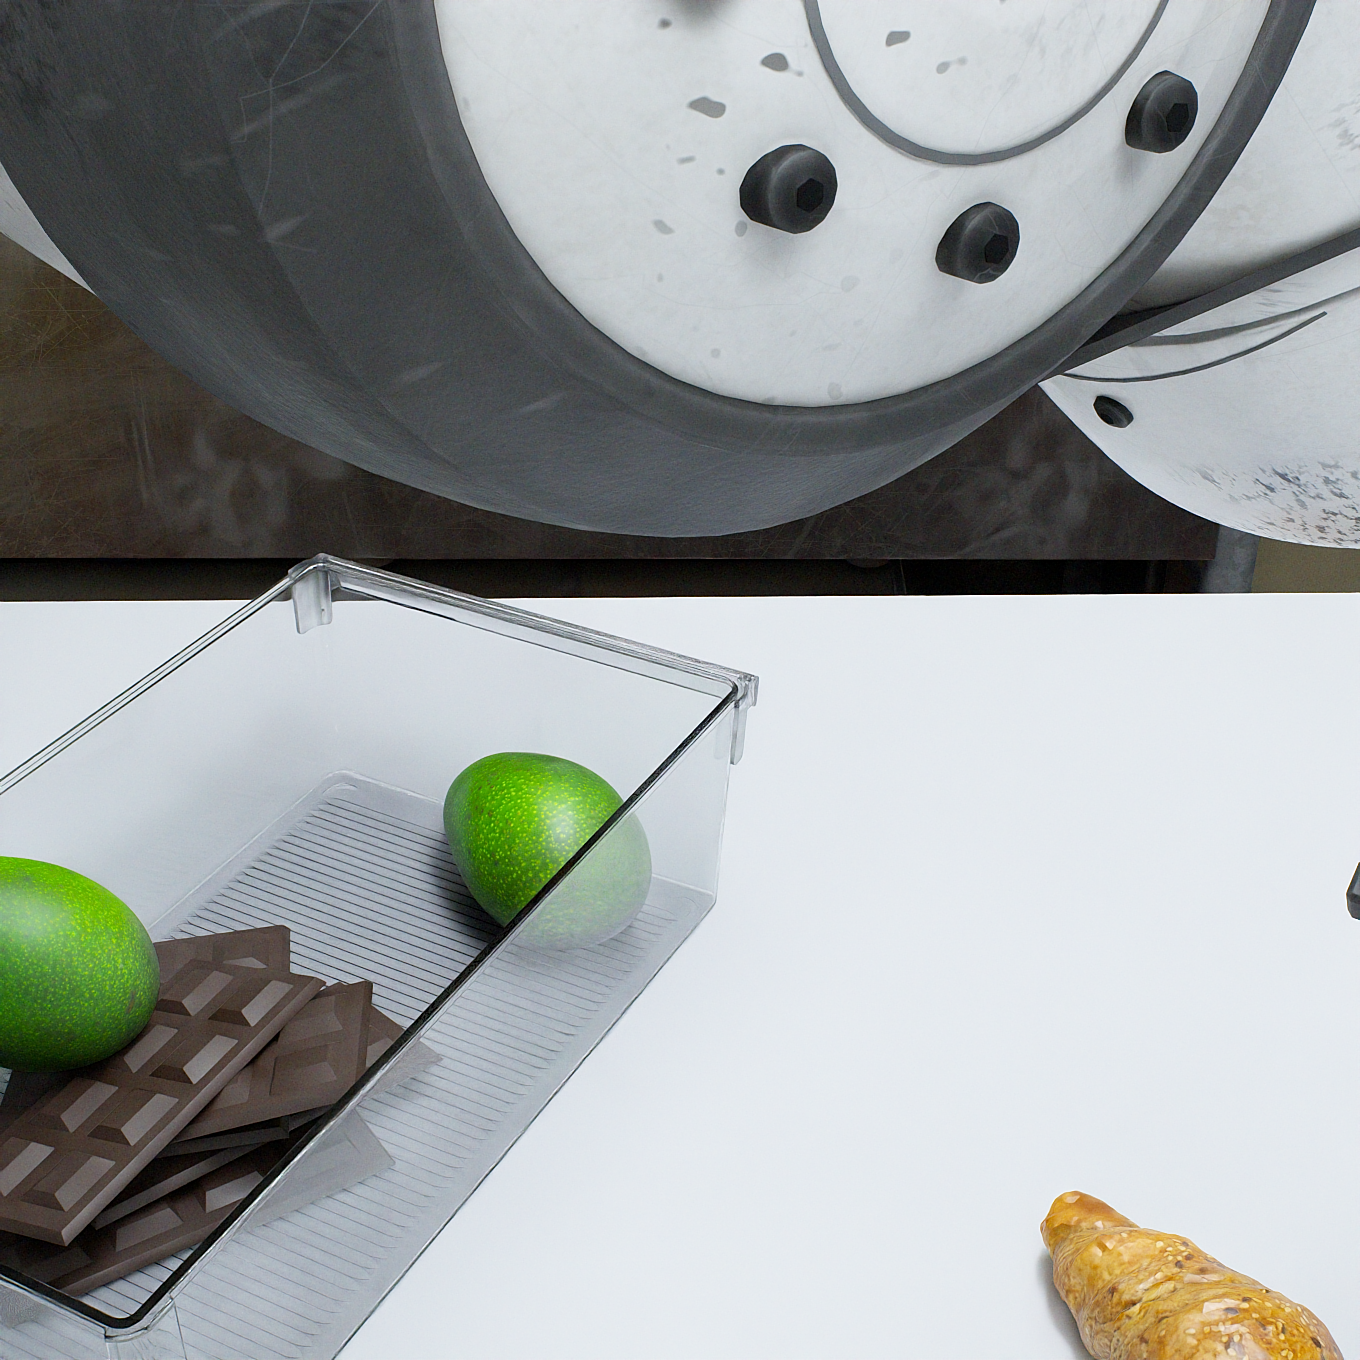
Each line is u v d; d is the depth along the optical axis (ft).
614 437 0.452
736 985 2.626
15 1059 2.254
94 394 5.025
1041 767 3.028
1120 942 2.696
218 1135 2.285
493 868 2.576
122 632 3.344
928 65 0.410
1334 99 0.778
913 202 0.431
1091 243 0.482
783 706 3.163
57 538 5.234
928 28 0.405
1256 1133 2.409
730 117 0.402
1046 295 0.487
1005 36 0.415
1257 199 0.812
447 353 0.427
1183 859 2.844
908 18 0.402
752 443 0.465
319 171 0.397
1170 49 0.451
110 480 5.148
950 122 0.421
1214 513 1.023
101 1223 2.216
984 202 0.441
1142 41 0.440
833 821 2.917
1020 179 0.442
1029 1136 2.405
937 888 2.791
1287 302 0.854
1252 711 3.152
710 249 0.421
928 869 2.825
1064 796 2.967
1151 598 3.436
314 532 5.223
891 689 3.203
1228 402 0.915
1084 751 3.062
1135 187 0.478
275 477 5.142
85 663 3.265
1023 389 0.514
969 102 0.420
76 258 0.481
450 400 0.438
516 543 5.239
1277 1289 2.216
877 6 0.398
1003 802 2.955
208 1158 2.290
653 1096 2.459
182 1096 2.247
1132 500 5.170
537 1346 2.152
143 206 0.428
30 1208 2.137
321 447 0.507
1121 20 0.432
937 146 0.423
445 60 0.389
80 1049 2.265
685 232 0.417
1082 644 3.314
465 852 2.622
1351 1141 2.398
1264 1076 2.488
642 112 0.398
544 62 0.390
